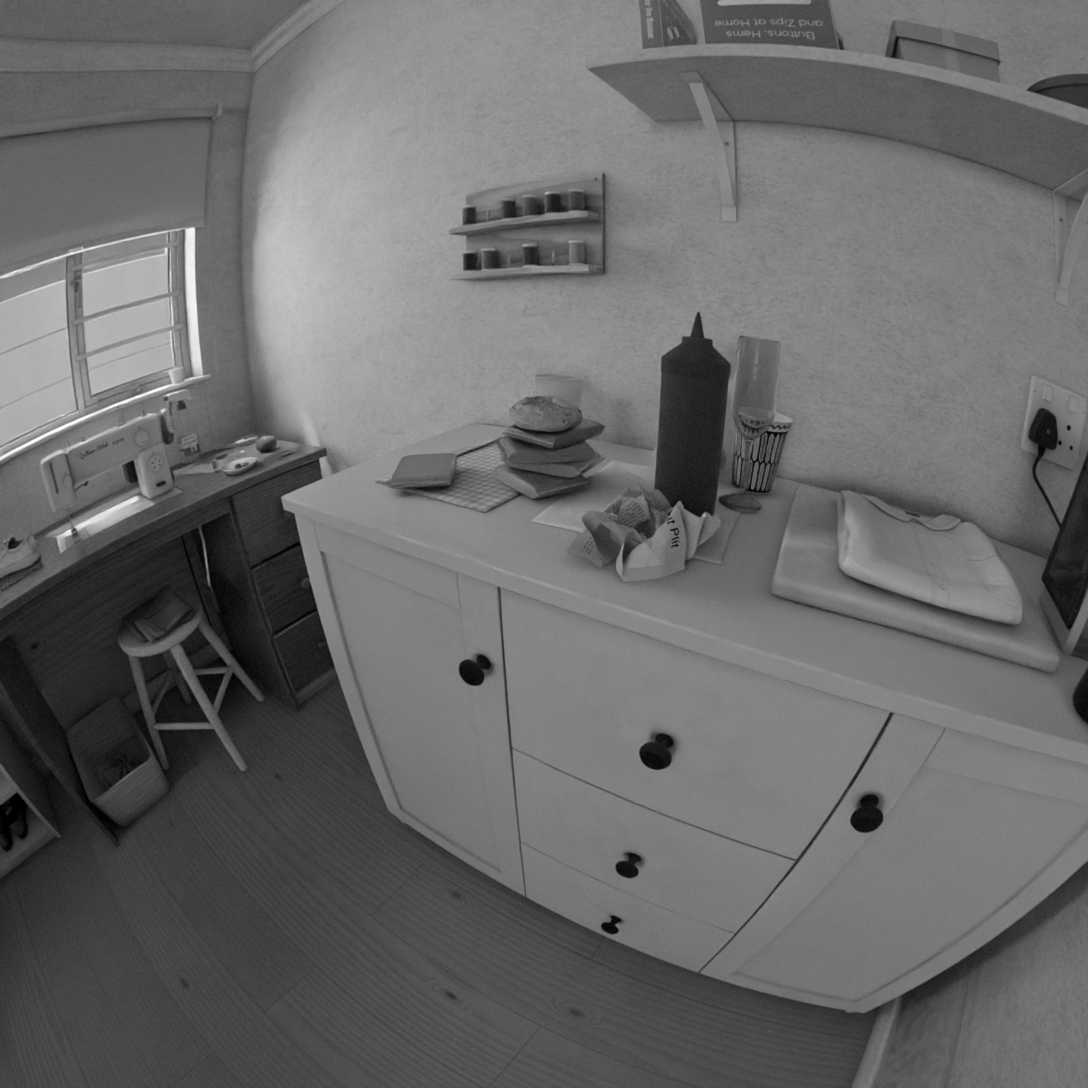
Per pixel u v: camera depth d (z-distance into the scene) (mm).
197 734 1282
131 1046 361
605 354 828
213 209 1085
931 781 339
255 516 1151
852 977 504
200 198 1011
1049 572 372
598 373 851
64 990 384
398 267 969
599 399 872
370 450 1265
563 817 652
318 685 1512
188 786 1098
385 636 705
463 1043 618
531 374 922
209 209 1073
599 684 500
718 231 629
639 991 728
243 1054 473
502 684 586
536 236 774
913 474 624
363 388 1185
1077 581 300
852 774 378
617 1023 663
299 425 1410
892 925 422
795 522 536
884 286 531
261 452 1286
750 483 660
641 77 412
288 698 1417
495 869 894
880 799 369
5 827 641
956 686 311
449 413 1069
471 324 941
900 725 335
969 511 586
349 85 777
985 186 344
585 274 777
